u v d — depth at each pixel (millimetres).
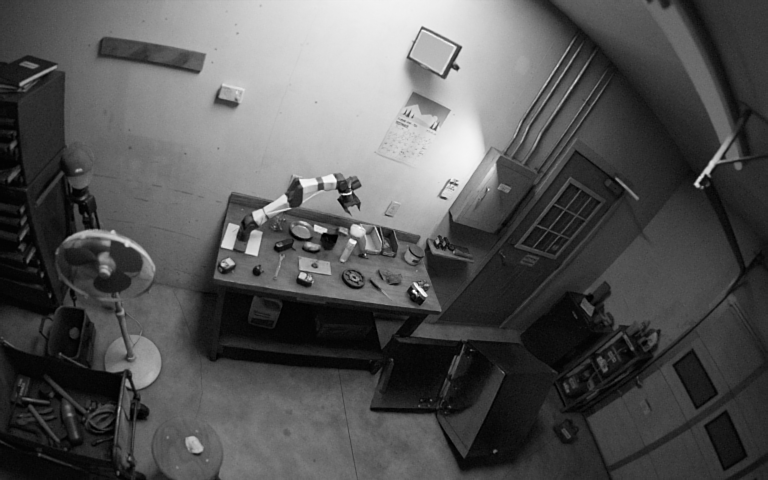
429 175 2085
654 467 2227
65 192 1431
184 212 1878
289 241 1832
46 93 942
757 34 335
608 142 2135
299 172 1886
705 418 1939
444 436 2395
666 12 514
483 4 1370
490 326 3646
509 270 2976
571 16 1375
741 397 1668
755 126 695
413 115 1775
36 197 1121
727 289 2076
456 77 1653
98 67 1131
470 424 2092
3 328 1254
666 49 876
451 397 2377
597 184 2429
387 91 1650
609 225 2851
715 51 572
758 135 720
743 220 1979
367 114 1723
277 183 1903
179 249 2060
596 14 1103
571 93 1808
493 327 3674
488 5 1376
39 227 1180
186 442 1162
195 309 2246
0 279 1196
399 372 2237
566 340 3131
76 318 1574
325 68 1499
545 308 3680
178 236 1987
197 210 1893
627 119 2005
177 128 1511
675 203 2713
